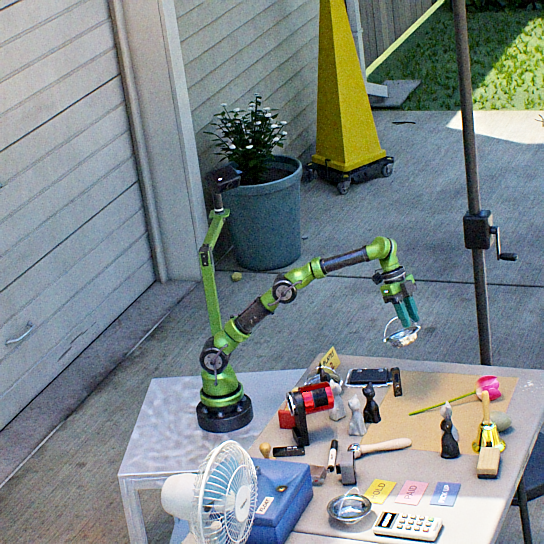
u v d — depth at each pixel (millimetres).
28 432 5548
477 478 3494
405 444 3662
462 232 6825
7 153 5550
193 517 2977
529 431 3665
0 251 5525
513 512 4592
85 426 5530
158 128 6452
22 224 5665
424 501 3432
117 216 6391
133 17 6271
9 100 5552
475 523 3317
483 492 3433
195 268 6682
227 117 6945
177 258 6701
